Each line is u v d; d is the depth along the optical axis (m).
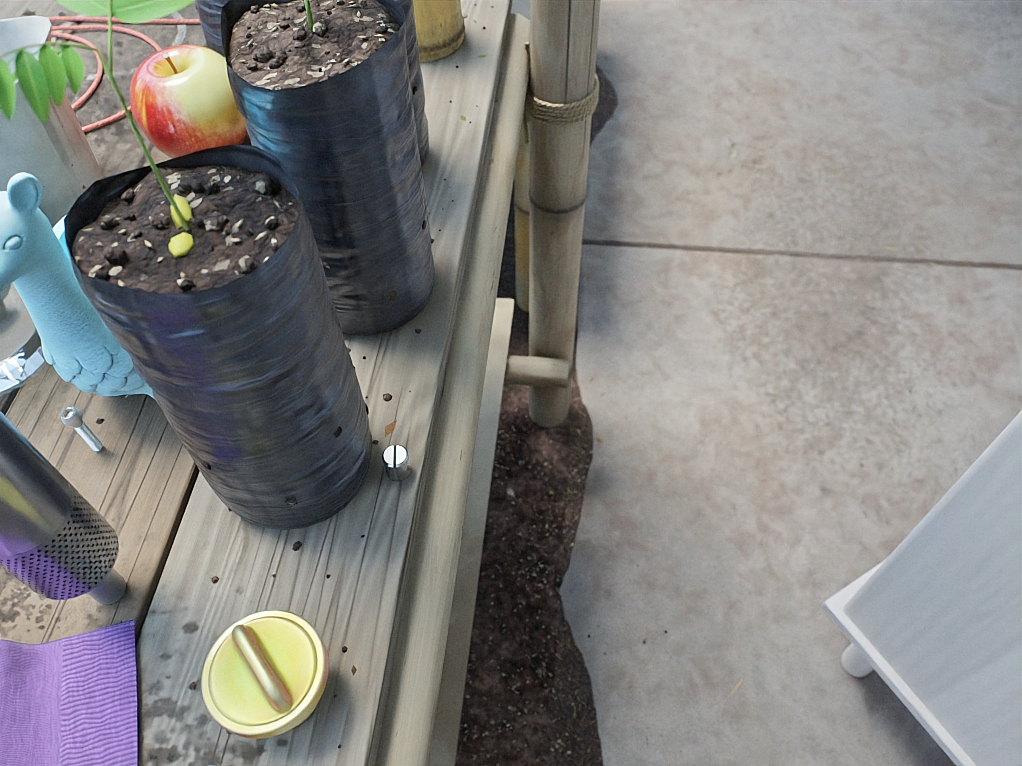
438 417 0.489
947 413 1.187
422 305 0.494
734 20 1.809
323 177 0.386
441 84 0.646
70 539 0.331
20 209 0.339
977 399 1.201
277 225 0.299
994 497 0.588
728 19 1.812
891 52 1.727
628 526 1.089
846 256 1.381
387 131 0.383
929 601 0.707
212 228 0.296
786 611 1.018
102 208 0.311
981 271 1.352
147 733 0.362
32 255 0.347
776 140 1.561
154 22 0.701
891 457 1.145
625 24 1.806
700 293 1.333
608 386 1.225
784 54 1.729
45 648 0.381
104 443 0.452
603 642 0.998
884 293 1.325
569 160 0.789
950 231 1.408
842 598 0.849
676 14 1.827
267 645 0.341
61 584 0.343
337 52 0.363
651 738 0.933
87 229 0.300
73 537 0.332
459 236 0.545
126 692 0.369
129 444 0.452
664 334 1.283
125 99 0.639
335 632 0.388
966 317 1.294
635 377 1.235
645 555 1.065
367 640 0.385
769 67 1.702
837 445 1.158
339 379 0.361
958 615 0.681
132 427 0.458
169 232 0.299
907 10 1.823
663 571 1.051
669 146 1.555
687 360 1.252
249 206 0.304
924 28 1.779
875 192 1.470
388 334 0.496
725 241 1.402
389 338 0.494
